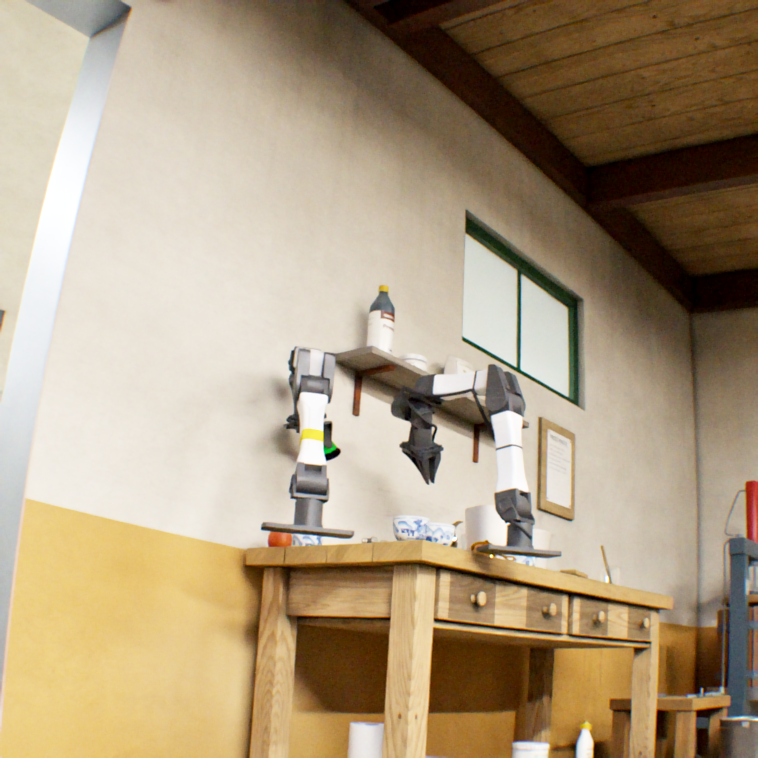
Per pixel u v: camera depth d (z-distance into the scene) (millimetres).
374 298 2893
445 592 1988
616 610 2676
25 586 1778
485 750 2997
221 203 2417
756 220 4519
